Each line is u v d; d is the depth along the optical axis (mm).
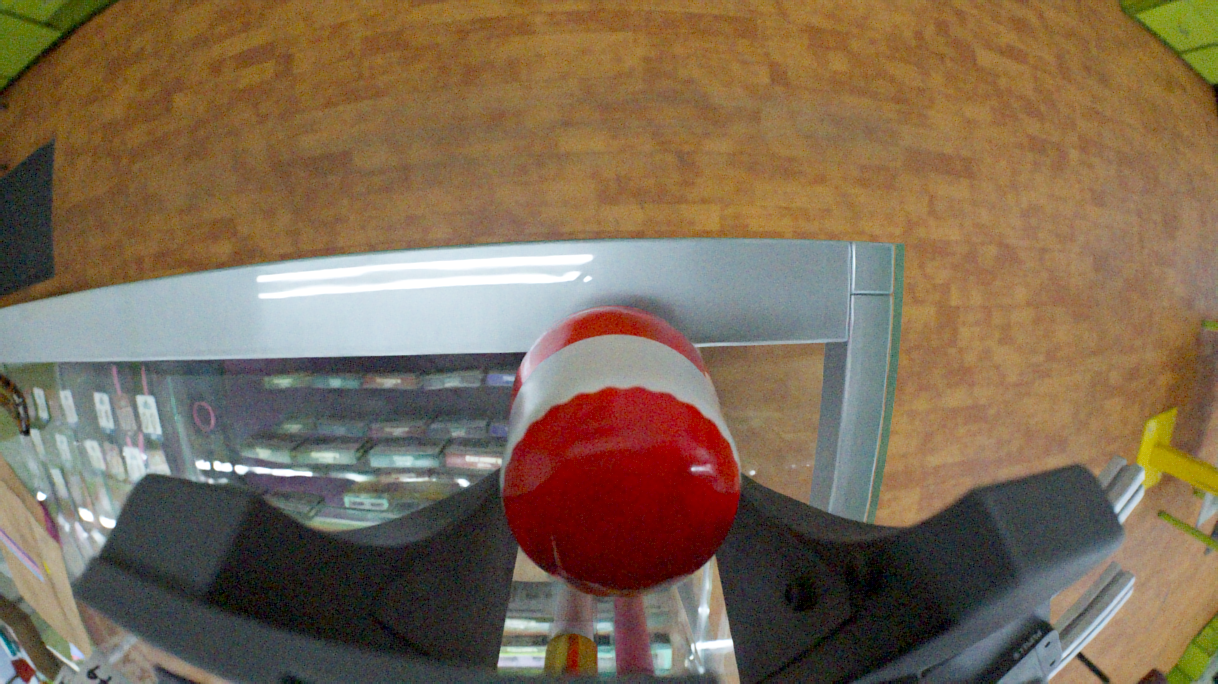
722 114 1064
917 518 1293
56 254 1007
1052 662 193
